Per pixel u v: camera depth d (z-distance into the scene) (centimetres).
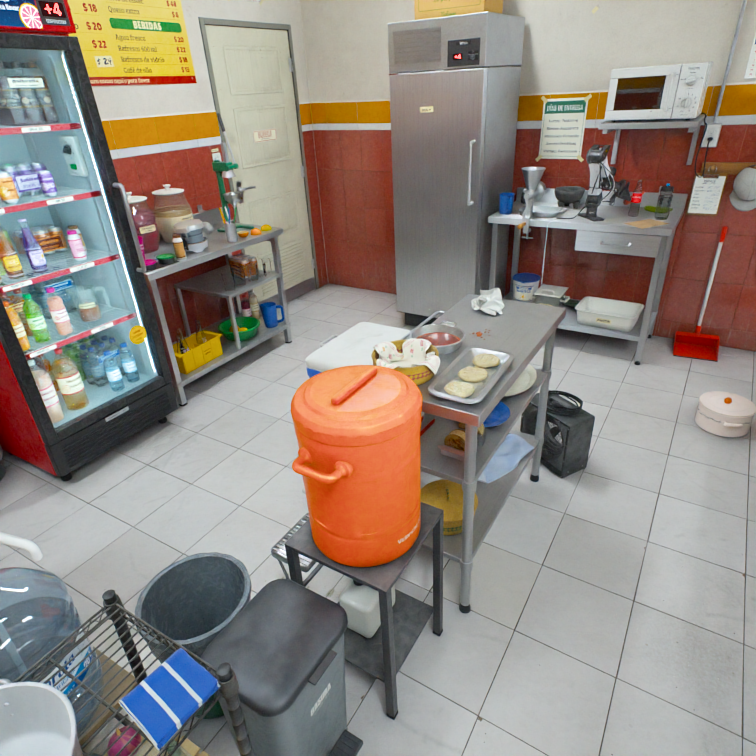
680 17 310.4
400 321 434.4
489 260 385.2
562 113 359.1
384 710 167.1
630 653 180.0
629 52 328.5
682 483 250.8
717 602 195.6
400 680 175.0
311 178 474.0
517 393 210.3
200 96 363.7
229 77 379.2
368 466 128.6
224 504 252.3
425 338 196.1
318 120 456.0
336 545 143.1
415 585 206.8
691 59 315.4
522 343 191.0
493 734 160.0
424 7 330.1
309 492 141.6
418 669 177.9
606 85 341.1
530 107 367.6
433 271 384.6
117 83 315.1
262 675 125.3
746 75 305.7
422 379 166.3
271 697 121.4
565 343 384.8
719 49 307.6
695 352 362.4
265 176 427.5
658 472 258.3
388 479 132.5
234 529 237.7
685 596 198.1
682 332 371.6
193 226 314.5
